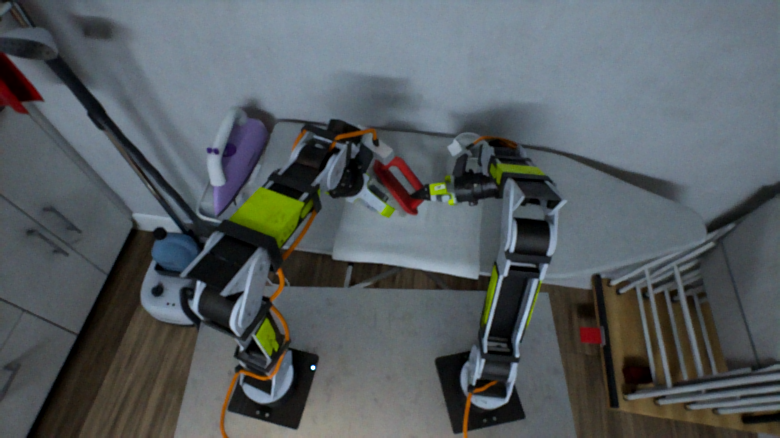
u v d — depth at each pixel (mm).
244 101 1218
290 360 791
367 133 788
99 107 1022
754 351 1142
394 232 1034
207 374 882
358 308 953
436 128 1199
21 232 1381
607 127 1107
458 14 903
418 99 1118
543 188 627
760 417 1438
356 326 933
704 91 977
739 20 833
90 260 1701
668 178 1236
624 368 1566
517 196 602
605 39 904
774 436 1536
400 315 945
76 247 1620
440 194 890
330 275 1926
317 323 936
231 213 1802
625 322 1674
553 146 1193
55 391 1678
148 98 1267
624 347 1625
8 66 958
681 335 1649
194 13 995
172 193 1336
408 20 931
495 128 1166
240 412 832
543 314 947
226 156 1078
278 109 1226
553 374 882
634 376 1524
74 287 1635
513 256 618
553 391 866
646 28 872
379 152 765
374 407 850
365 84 1101
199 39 1056
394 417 841
